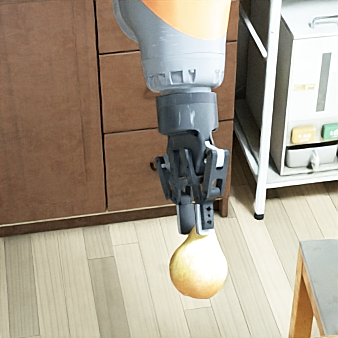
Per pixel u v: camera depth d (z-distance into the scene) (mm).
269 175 2548
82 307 2337
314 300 1671
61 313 2320
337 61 2331
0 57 2136
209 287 1073
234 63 2272
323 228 2578
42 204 2434
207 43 1061
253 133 2711
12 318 2307
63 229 2579
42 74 2186
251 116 2783
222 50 1084
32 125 2271
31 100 2225
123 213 2582
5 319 2305
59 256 2490
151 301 2353
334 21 2315
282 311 2323
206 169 1053
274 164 2589
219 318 2305
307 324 1865
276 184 2543
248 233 2562
